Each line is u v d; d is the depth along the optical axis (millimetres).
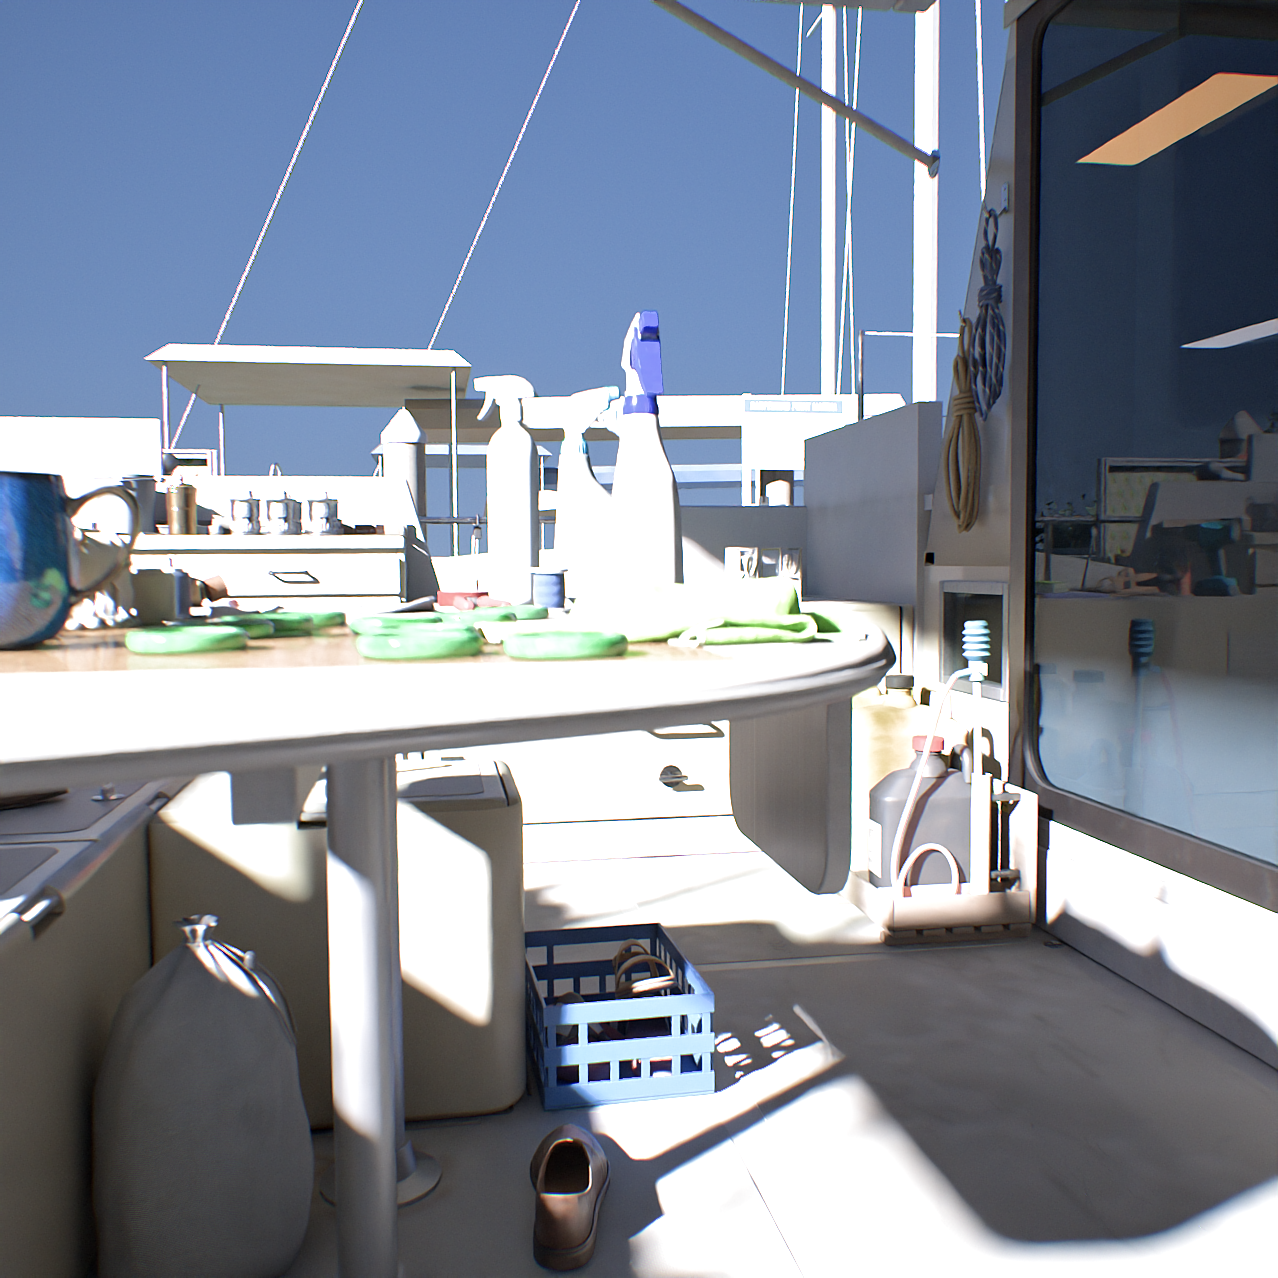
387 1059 1190
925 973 2248
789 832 1336
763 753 1436
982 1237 1369
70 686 523
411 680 545
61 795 1694
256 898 1595
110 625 983
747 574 3392
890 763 2620
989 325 2721
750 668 624
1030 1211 1423
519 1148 1585
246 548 3349
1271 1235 1369
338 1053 1179
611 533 1089
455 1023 1651
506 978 1672
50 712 440
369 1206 1183
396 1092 1482
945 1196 1458
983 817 2441
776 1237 1372
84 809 1595
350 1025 1170
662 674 585
